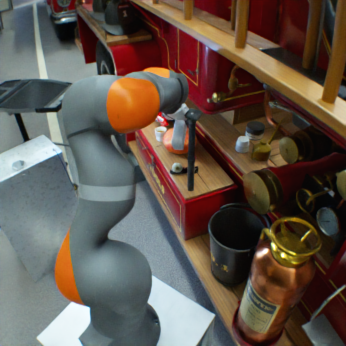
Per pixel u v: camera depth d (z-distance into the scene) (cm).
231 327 122.3
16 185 154.1
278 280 83.0
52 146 166.6
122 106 64.3
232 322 120.8
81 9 269.5
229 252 116.2
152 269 201.9
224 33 90.9
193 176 133.9
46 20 741.8
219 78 144.6
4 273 201.5
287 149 101.3
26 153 162.6
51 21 725.0
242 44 79.5
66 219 189.4
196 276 197.0
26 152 163.3
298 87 62.4
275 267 83.7
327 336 93.3
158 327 99.8
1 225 158.8
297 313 125.1
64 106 69.5
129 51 187.8
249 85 143.7
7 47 592.2
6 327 171.4
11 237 167.1
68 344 97.8
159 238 220.5
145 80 72.3
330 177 96.4
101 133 70.3
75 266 70.4
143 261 75.6
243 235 136.6
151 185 188.1
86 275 69.7
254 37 87.8
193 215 144.4
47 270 199.7
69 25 672.7
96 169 67.9
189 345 97.3
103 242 75.4
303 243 83.7
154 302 108.9
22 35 651.9
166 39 178.2
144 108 65.9
